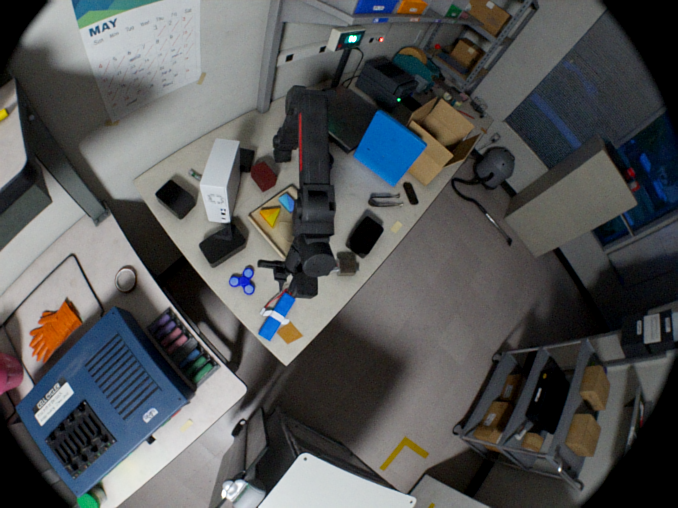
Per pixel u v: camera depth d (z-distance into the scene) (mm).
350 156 986
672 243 1264
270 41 678
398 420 1461
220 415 553
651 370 747
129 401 423
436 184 1056
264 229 773
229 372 605
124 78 458
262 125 943
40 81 280
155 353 526
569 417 837
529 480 981
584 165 1514
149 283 632
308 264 484
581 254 2304
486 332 1885
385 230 892
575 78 1405
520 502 888
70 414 353
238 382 601
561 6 1080
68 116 397
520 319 2038
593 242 2107
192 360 578
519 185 2531
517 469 1133
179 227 716
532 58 1591
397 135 800
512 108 2066
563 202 1851
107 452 352
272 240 764
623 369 962
